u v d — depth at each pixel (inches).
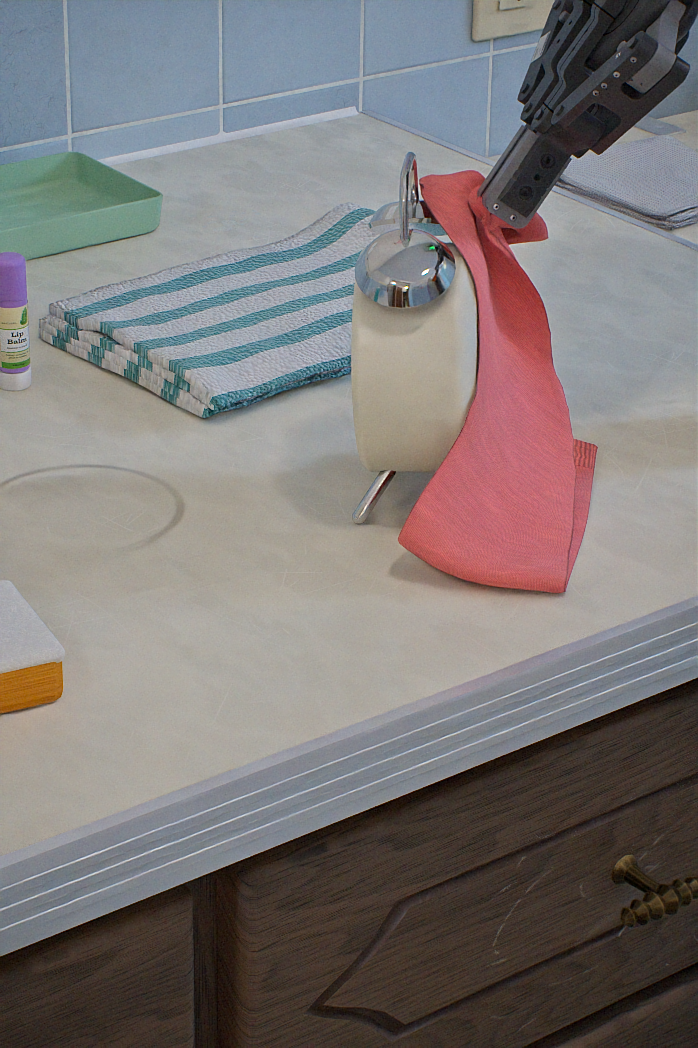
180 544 40.74
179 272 49.84
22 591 39.17
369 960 38.29
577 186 62.44
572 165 63.52
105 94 57.88
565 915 40.93
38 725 35.50
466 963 39.79
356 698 36.35
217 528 41.30
